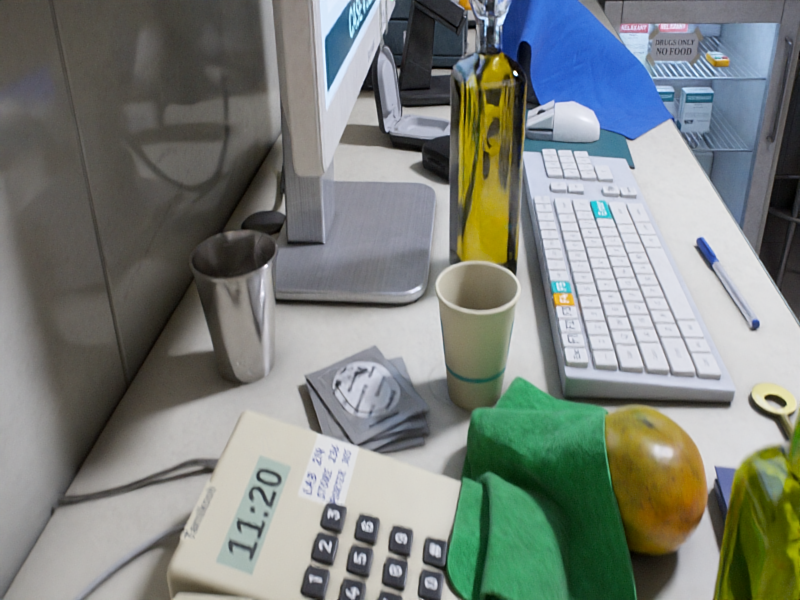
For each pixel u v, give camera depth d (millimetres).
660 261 710
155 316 668
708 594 434
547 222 768
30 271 475
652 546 431
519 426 493
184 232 733
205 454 543
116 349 595
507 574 406
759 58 2082
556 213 798
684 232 798
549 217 777
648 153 980
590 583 437
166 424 571
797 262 2393
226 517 414
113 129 582
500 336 541
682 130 2243
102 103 564
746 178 2160
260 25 982
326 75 504
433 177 938
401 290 694
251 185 935
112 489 514
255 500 427
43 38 484
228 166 863
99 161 561
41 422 491
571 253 717
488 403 570
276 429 475
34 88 475
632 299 652
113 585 452
